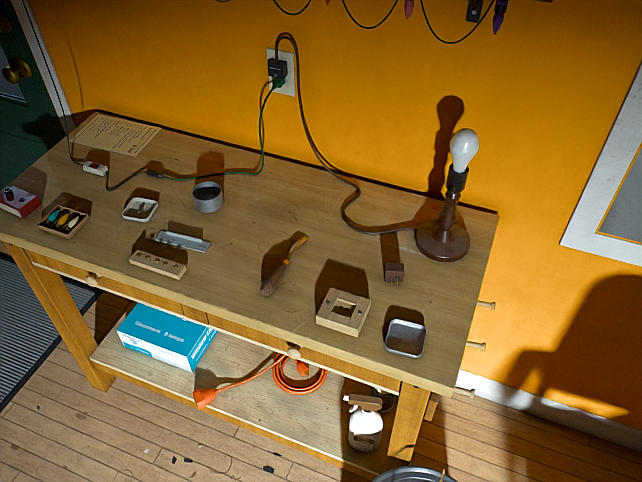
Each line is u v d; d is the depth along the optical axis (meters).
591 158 1.177
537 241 1.385
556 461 1.787
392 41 1.168
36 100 1.769
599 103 1.091
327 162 1.473
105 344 1.839
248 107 1.447
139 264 1.235
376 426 1.476
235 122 1.502
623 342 1.510
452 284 1.203
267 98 1.291
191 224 1.332
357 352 1.088
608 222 1.317
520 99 1.148
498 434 1.850
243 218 1.346
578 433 1.851
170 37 1.388
